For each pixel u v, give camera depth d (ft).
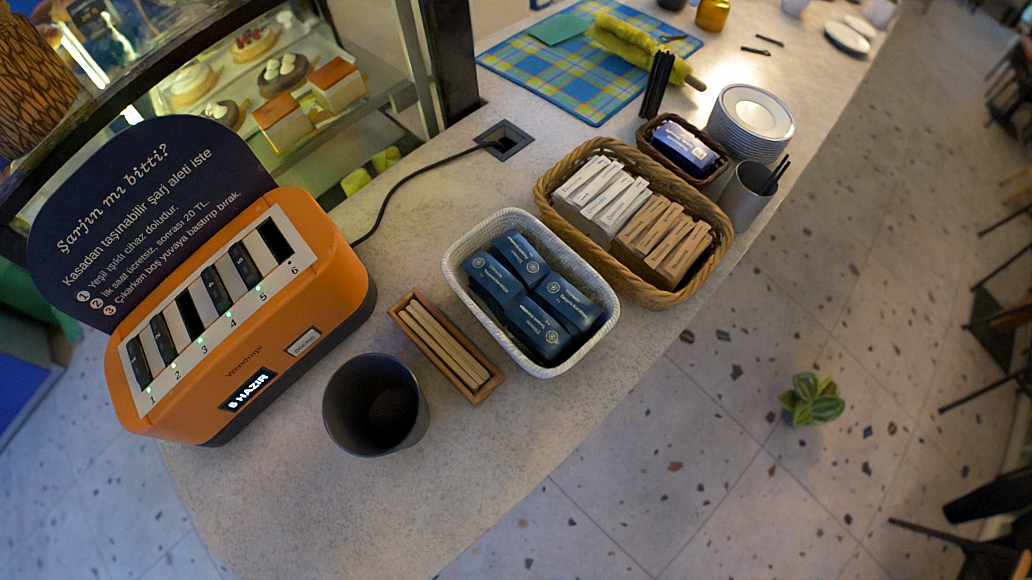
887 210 5.408
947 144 6.206
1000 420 3.731
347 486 1.455
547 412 1.557
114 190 0.973
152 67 0.955
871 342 4.484
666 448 4.164
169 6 3.487
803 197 5.527
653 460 4.119
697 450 4.127
